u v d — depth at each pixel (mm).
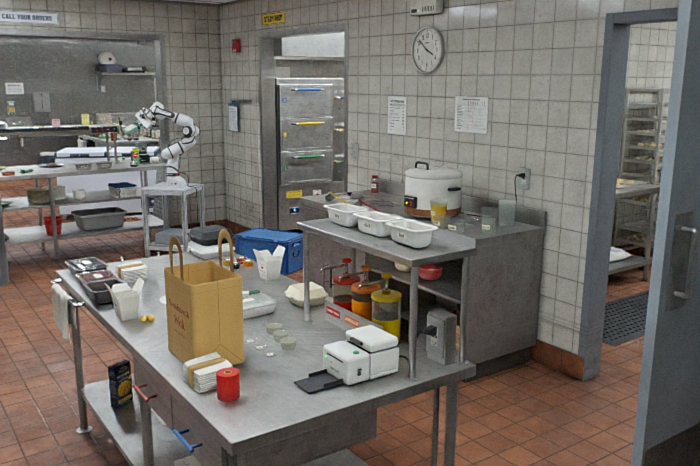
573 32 3943
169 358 2341
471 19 4577
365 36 5544
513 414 3767
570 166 4072
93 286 2992
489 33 4463
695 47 2456
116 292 2755
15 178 6407
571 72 3987
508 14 4316
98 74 13326
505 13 4334
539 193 4286
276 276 3270
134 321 2695
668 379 2782
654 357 2686
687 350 2828
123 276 3184
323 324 2672
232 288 2235
